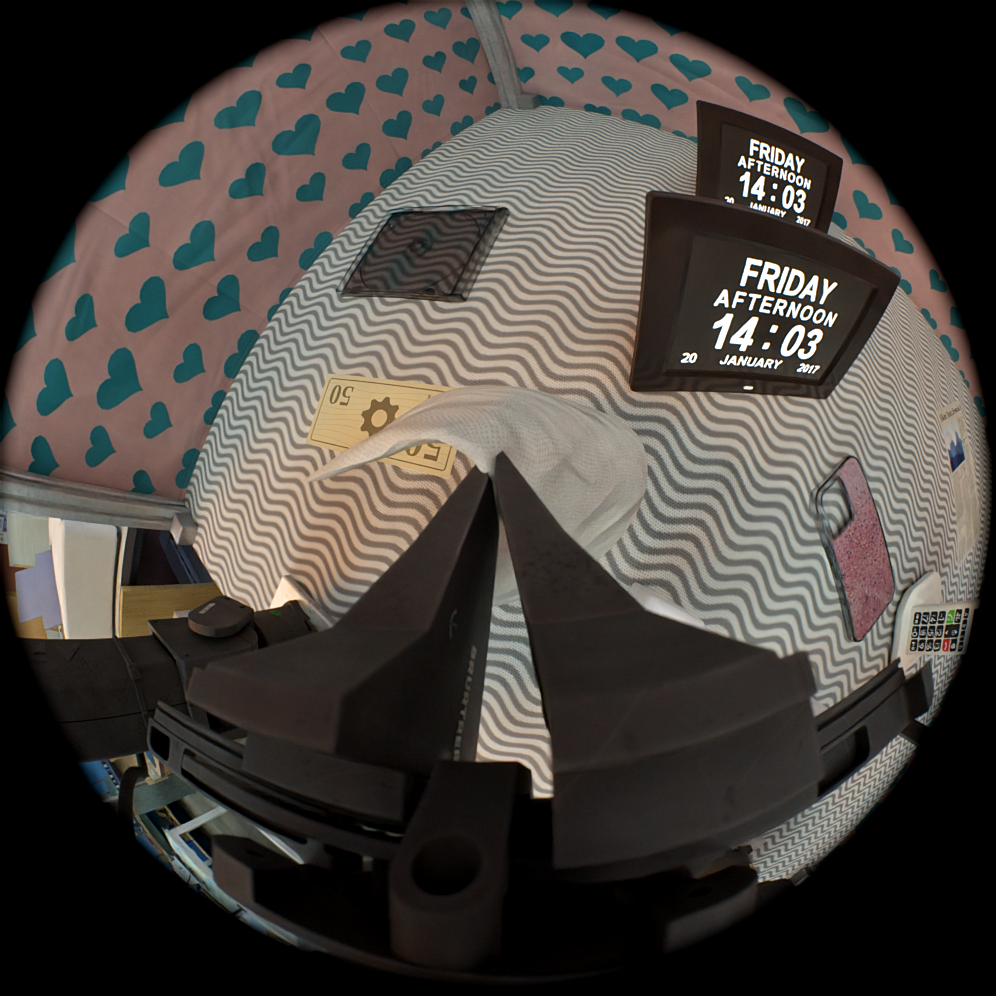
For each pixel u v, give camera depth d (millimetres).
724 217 96
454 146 315
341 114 184
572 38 133
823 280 103
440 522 70
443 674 52
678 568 212
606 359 239
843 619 169
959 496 114
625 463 159
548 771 210
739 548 204
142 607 389
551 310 252
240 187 175
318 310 307
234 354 307
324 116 173
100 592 302
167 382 241
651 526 220
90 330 119
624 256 246
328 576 265
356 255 308
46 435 105
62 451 132
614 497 156
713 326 164
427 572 58
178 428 281
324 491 275
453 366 263
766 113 109
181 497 323
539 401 134
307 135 181
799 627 182
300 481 282
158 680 92
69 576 225
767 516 201
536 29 128
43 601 188
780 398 206
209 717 121
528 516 67
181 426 284
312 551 271
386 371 276
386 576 59
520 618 231
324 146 209
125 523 227
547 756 212
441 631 52
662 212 105
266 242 251
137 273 139
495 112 319
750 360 182
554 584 52
